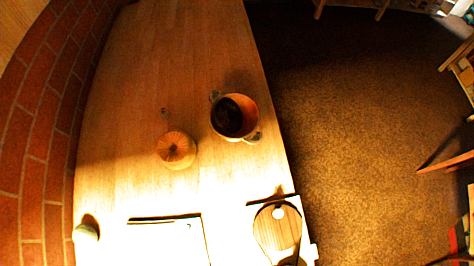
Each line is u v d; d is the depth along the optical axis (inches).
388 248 36.95
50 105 15.23
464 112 59.56
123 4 34.93
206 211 16.48
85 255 12.52
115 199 16.32
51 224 11.15
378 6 79.07
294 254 13.84
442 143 52.57
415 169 48.61
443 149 51.29
